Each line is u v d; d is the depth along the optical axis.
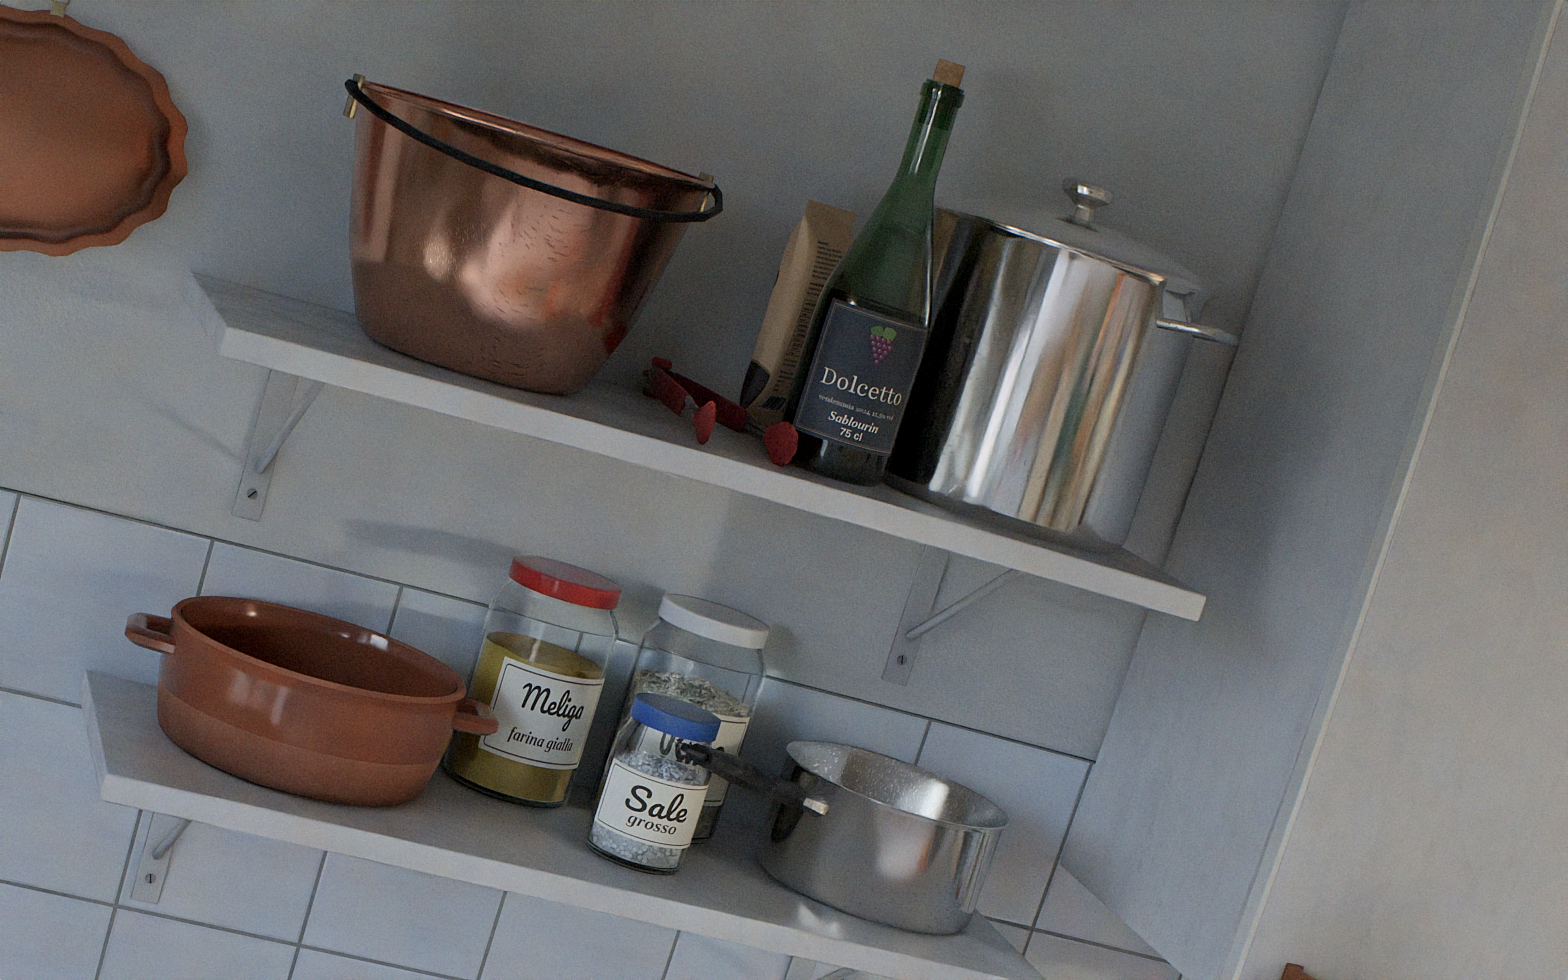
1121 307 1.916
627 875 2.033
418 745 1.991
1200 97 2.125
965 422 1.957
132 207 2.016
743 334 2.145
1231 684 2.108
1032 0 2.080
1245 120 2.136
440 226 1.846
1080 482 1.960
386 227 1.874
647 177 1.831
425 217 1.849
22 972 2.240
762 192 2.107
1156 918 2.153
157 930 2.244
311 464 2.135
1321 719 1.971
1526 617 1.962
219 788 1.951
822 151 2.101
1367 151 2.041
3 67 1.948
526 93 2.056
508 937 2.288
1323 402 2.046
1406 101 1.996
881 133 2.102
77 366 2.082
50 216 1.993
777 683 2.244
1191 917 2.101
